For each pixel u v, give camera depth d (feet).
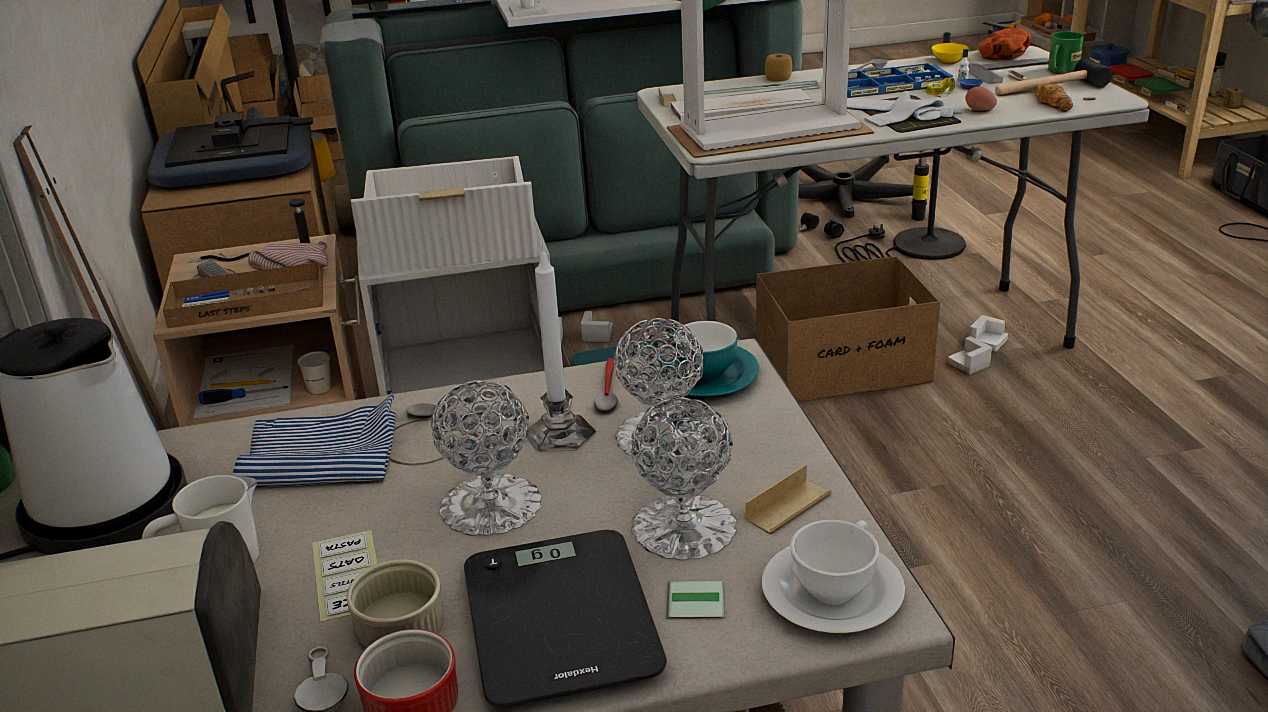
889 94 10.145
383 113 11.315
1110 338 11.193
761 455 4.575
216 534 3.418
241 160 11.197
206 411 9.122
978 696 7.387
